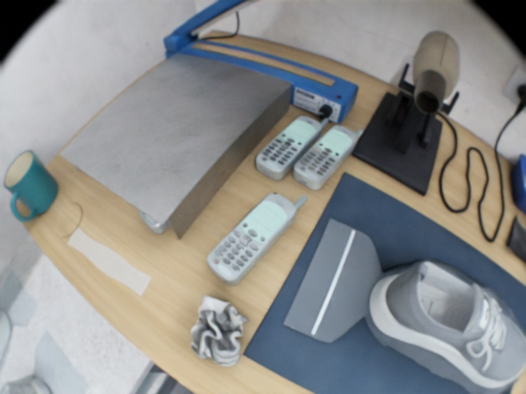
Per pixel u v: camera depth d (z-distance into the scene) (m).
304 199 0.391
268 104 0.405
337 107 0.429
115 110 0.413
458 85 0.433
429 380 0.305
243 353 0.325
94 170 0.360
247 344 0.332
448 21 0.326
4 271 0.487
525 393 0.279
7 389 0.281
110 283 0.359
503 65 0.317
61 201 0.414
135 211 0.402
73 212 0.404
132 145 0.376
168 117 0.397
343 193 0.411
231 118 0.392
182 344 0.331
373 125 0.460
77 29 0.360
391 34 0.434
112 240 0.384
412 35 0.406
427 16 0.347
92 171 0.359
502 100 0.380
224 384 0.313
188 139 0.376
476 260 0.370
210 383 0.313
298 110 0.486
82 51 0.411
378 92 0.522
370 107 0.498
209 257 0.350
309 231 0.389
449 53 0.261
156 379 0.760
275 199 0.382
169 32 0.589
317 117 0.479
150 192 0.342
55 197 0.412
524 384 0.286
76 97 0.478
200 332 0.322
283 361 0.322
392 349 0.324
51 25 0.297
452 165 0.448
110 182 0.350
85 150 0.378
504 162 0.466
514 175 0.432
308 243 0.379
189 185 0.345
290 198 0.410
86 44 0.408
